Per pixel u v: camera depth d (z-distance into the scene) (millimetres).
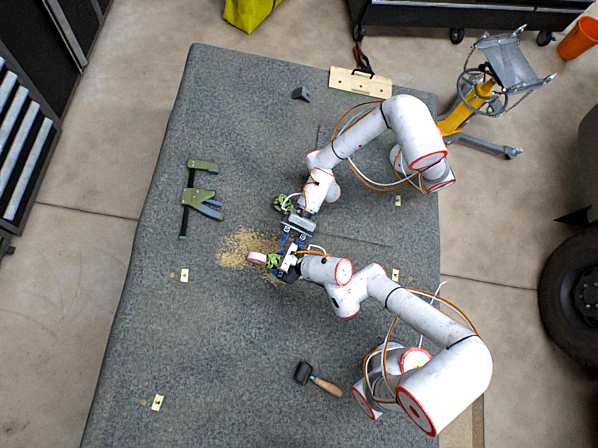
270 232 1473
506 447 2133
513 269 2503
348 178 1599
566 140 2945
